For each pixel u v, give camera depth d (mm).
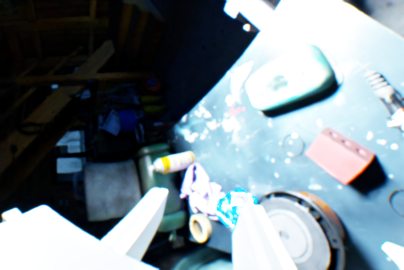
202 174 474
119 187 642
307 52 159
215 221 366
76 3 3281
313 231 87
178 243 593
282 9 218
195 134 557
